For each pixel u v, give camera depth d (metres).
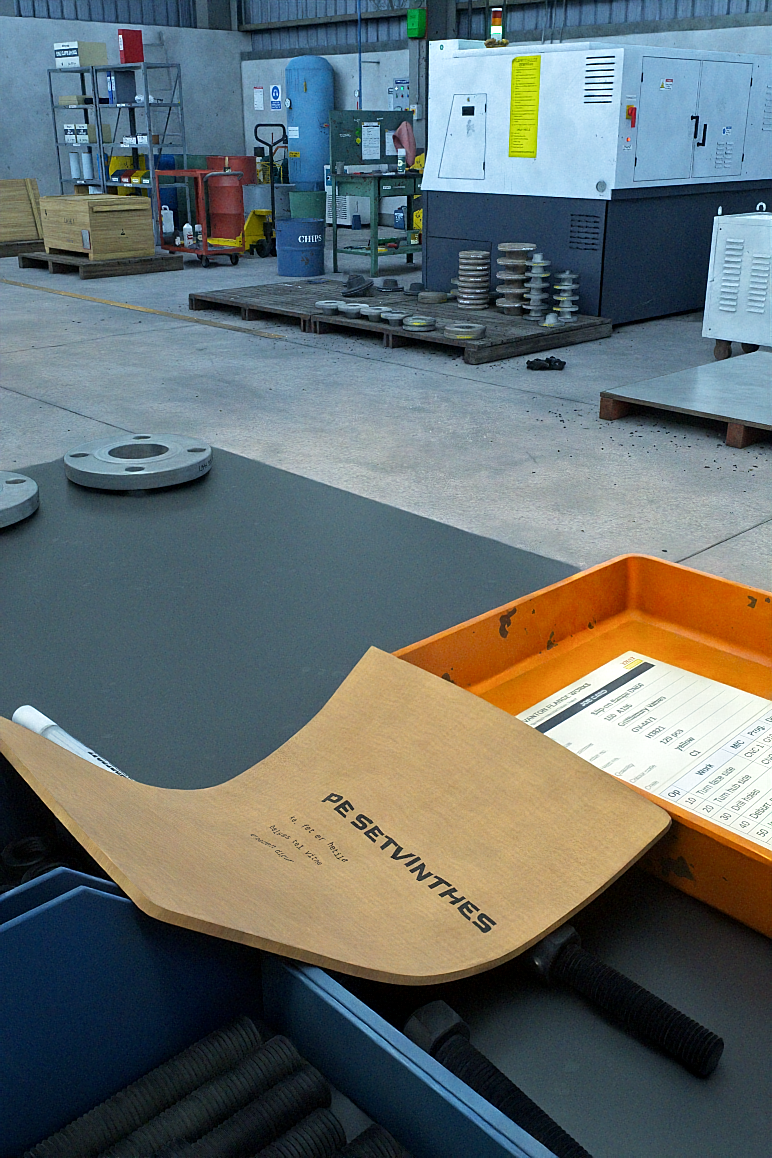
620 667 0.735
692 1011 0.456
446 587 0.875
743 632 0.753
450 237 7.498
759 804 0.586
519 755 0.550
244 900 0.413
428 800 0.542
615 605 0.802
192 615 0.827
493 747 0.559
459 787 0.544
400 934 0.456
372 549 0.954
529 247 6.609
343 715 0.622
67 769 0.481
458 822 0.525
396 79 13.074
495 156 7.027
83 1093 0.359
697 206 7.201
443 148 7.320
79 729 0.671
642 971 0.478
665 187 6.847
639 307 7.061
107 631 0.801
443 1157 0.347
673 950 0.490
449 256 7.547
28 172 13.641
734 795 0.594
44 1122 0.351
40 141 13.638
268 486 1.122
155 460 1.120
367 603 0.847
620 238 6.721
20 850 0.492
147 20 14.676
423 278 7.777
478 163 7.141
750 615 0.746
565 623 0.763
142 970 0.363
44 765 0.462
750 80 7.136
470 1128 0.331
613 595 0.797
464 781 0.547
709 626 0.771
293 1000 0.391
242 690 0.717
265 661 0.755
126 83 11.866
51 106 12.642
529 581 0.887
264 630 0.802
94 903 0.340
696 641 0.774
